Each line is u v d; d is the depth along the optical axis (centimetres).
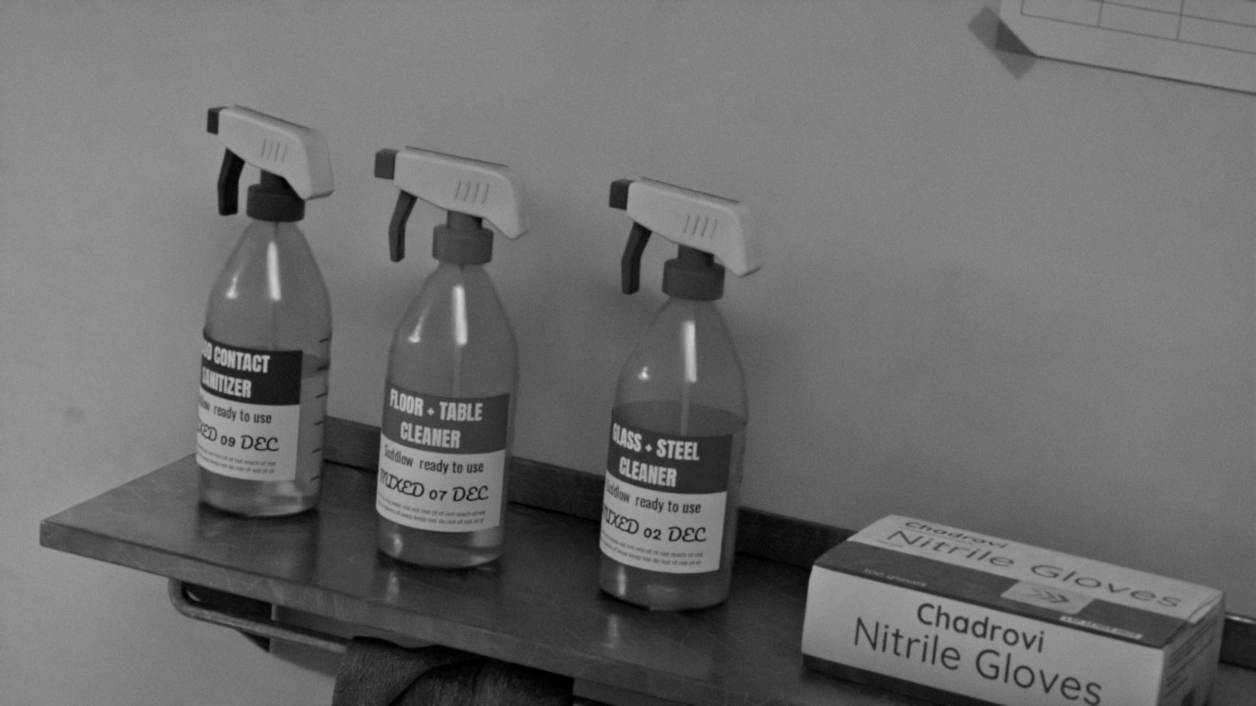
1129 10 188.8
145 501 207.6
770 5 198.9
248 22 215.5
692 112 202.8
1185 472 193.8
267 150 201.7
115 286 224.9
